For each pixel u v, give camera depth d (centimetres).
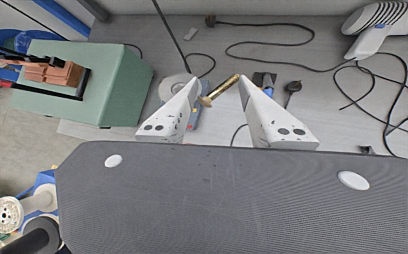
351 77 36.5
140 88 42.2
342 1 35.0
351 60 36.9
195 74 45.6
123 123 39.5
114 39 53.7
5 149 179.7
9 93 187.7
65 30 75.1
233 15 44.7
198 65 45.6
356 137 35.1
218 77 43.9
